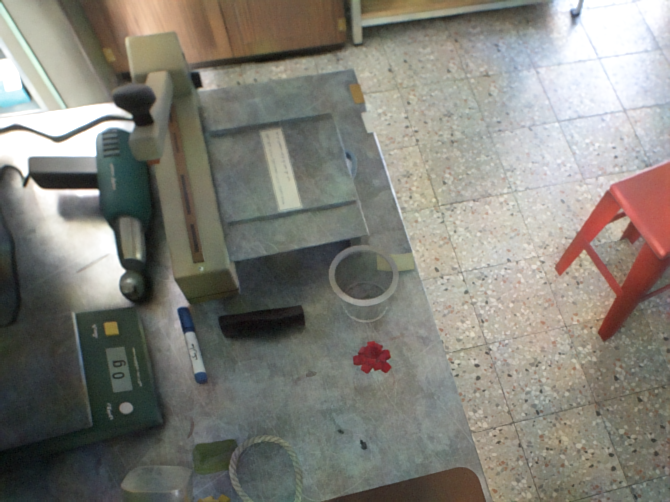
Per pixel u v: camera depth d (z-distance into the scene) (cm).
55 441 71.0
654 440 178.4
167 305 82.5
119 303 82.1
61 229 85.5
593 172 211.5
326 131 86.2
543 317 190.1
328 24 206.2
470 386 180.4
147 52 82.2
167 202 79.4
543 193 206.8
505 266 195.7
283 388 79.5
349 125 95.4
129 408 73.4
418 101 217.2
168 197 79.7
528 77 224.9
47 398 71.5
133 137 60.0
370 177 92.2
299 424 78.0
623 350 188.1
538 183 208.2
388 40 226.4
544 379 182.8
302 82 97.8
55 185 83.9
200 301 81.5
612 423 179.4
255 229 79.8
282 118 86.4
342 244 87.8
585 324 190.3
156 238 86.0
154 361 79.6
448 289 191.3
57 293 82.0
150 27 191.2
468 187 205.5
